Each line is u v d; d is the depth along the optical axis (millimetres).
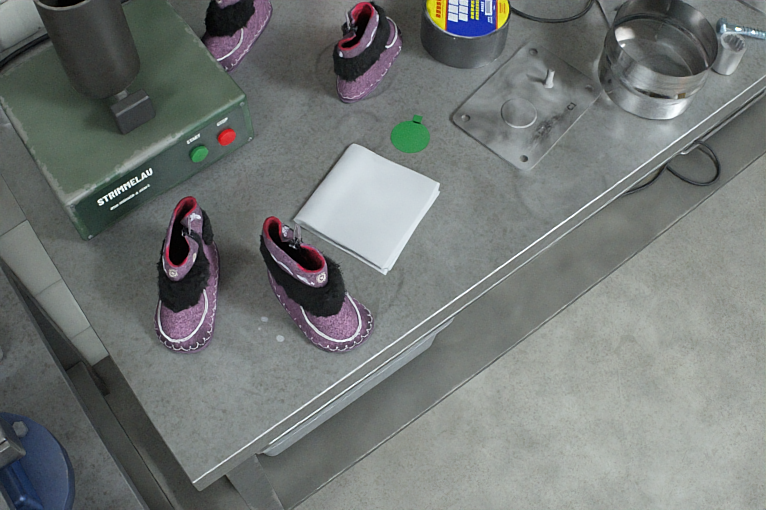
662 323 1850
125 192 879
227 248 911
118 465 816
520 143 967
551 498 1685
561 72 1012
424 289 892
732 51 984
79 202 843
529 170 956
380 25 956
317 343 859
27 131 869
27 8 1014
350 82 956
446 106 993
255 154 963
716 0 1075
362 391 1538
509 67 1014
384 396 1569
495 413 1762
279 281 835
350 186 938
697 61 1000
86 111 880
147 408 834
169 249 831
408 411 1557
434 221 927
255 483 1055
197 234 836
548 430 1746
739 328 1845
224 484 1694
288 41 1034
